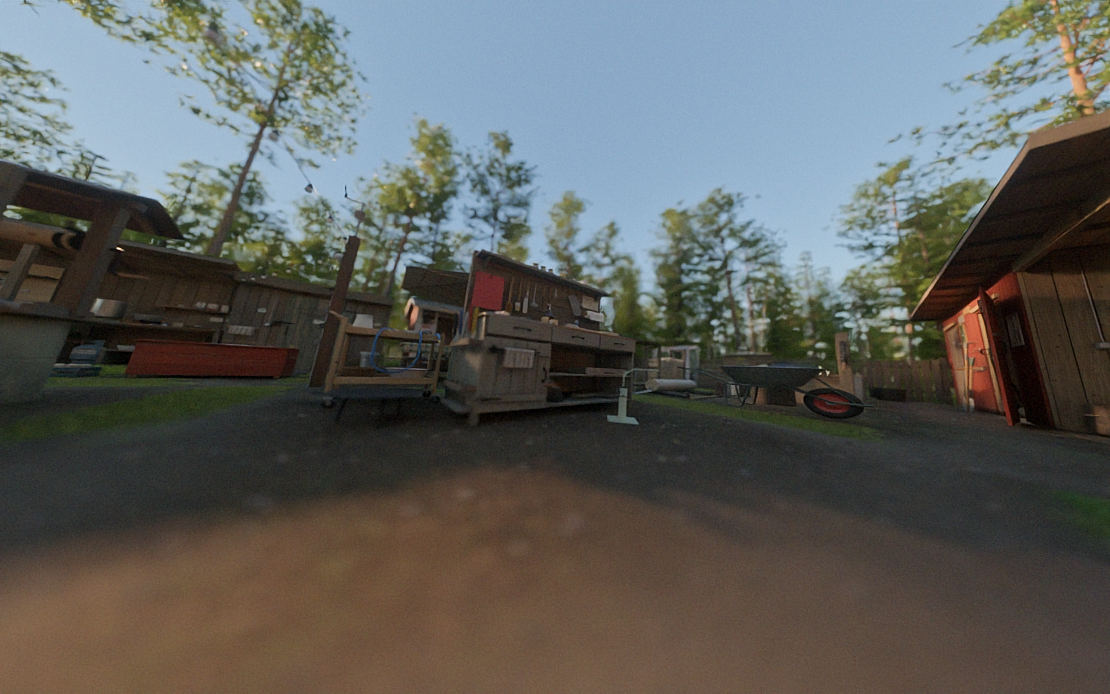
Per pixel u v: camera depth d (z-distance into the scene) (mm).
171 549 405
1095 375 2176
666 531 521
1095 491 871
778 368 2395
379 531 474
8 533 420
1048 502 761
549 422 1458
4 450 720
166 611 311
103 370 2627
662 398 3026
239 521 479
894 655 307
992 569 464
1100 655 321
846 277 27436
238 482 619
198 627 296
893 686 276
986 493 802
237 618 305
